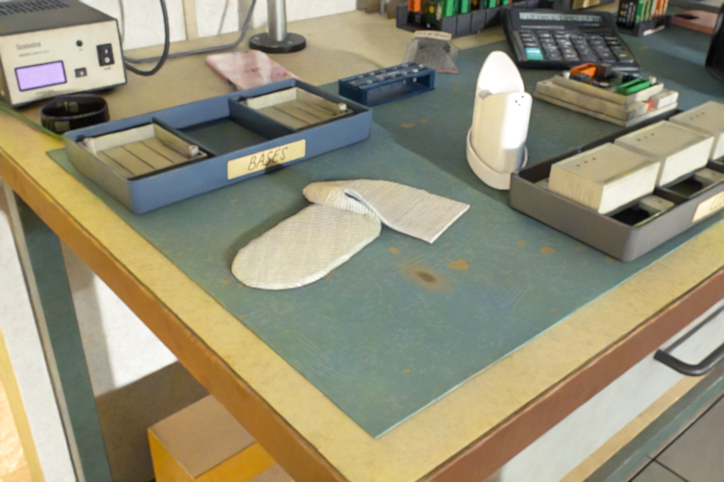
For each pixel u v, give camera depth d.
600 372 0.436
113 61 0.778
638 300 0.477
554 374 0.412
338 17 1.113
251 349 0.424
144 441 1.242
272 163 0.622
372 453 0.358
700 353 0.661
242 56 0.890
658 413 1.380
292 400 0.388
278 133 0.663
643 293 0.484
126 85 0.818
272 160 0.620
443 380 0.402
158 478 1.060
